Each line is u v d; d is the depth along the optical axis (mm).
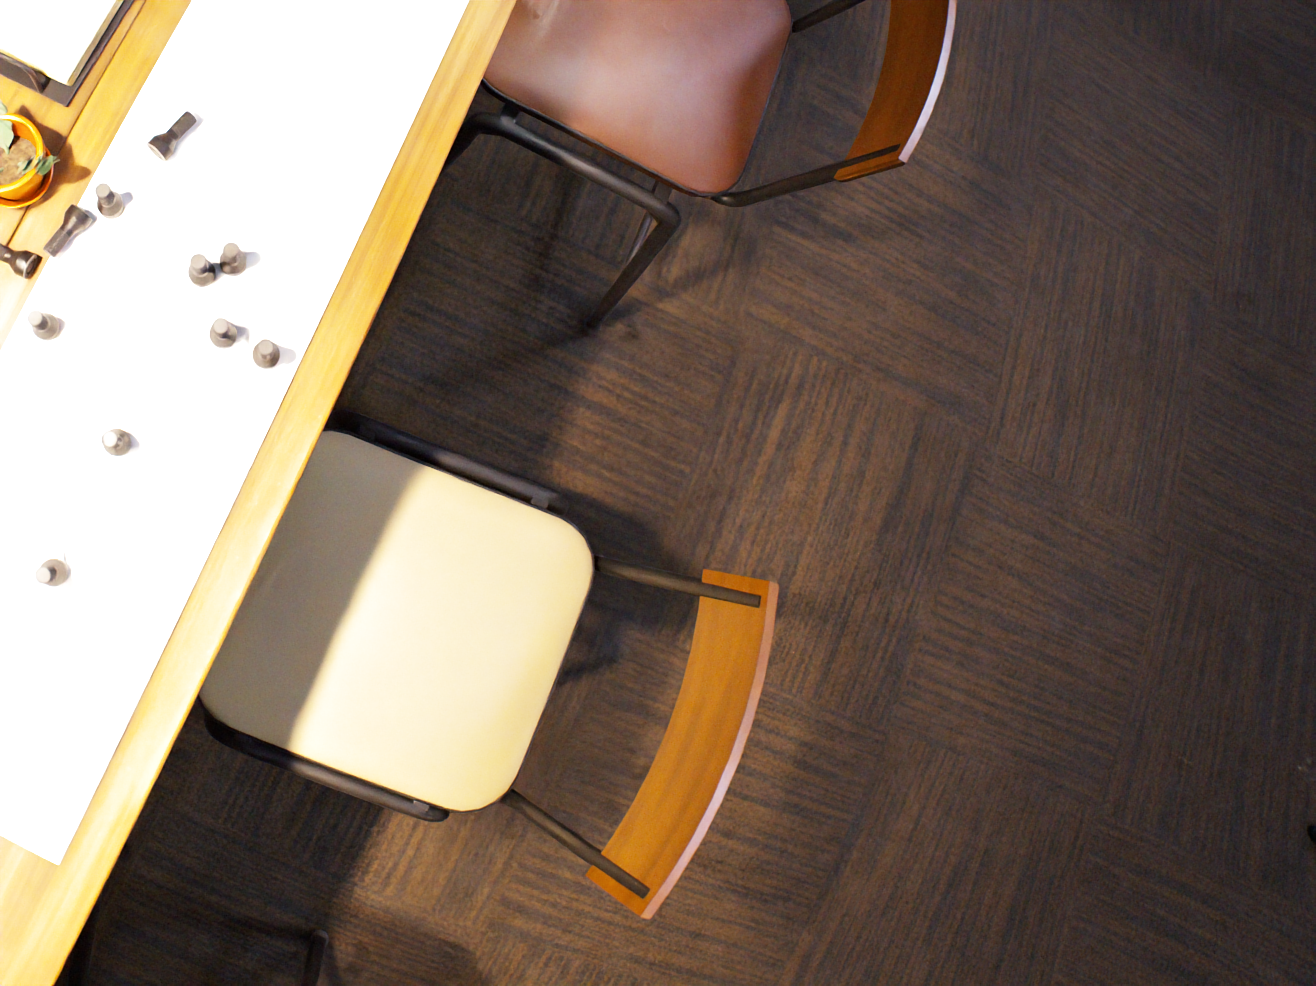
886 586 1679
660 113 1197
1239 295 1838
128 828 745
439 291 1805
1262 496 1720
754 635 820
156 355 839
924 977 1482
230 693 1031
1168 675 1624
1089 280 1838
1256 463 1739
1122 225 1872
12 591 788
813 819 1570
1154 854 1536
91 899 728
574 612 1064
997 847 1544
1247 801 1563
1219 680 1621
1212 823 1551
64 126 891
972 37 1973
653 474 1729
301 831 1569
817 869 1544
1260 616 1655
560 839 910
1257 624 1651
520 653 1041
